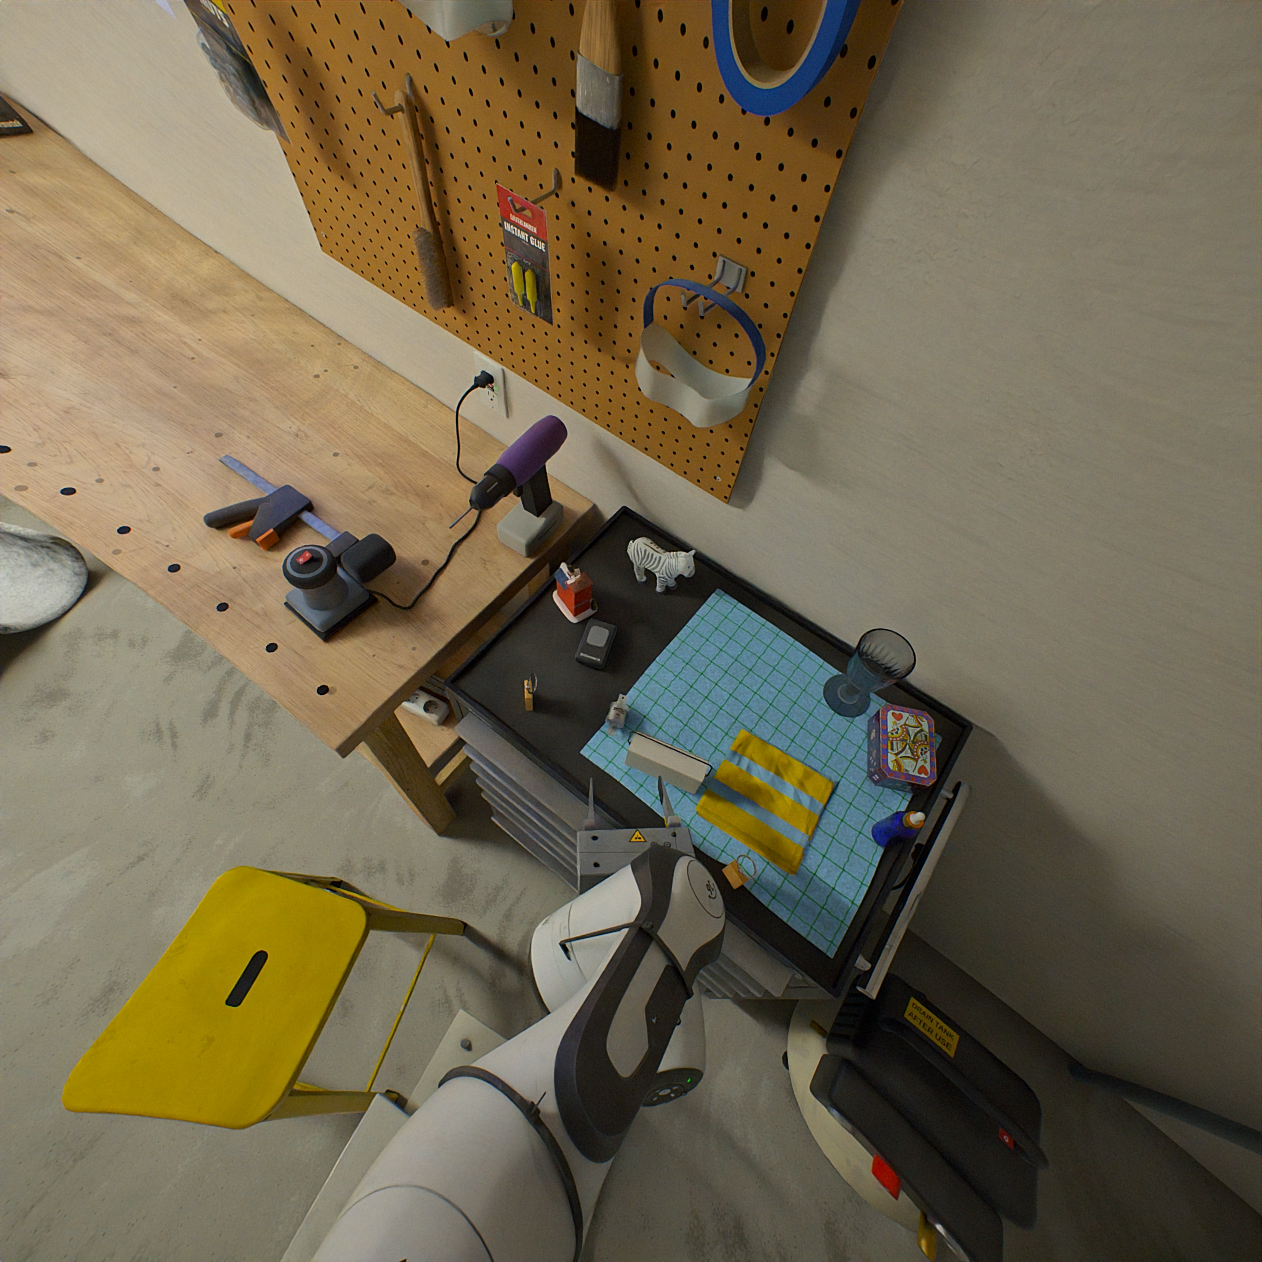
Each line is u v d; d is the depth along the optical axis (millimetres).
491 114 812
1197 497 658
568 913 572
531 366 1083
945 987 1729
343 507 1230
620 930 494
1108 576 753
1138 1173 1629
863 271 685
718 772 961
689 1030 569
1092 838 1080
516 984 1653
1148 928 1164
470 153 868
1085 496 707
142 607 2089
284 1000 1059
